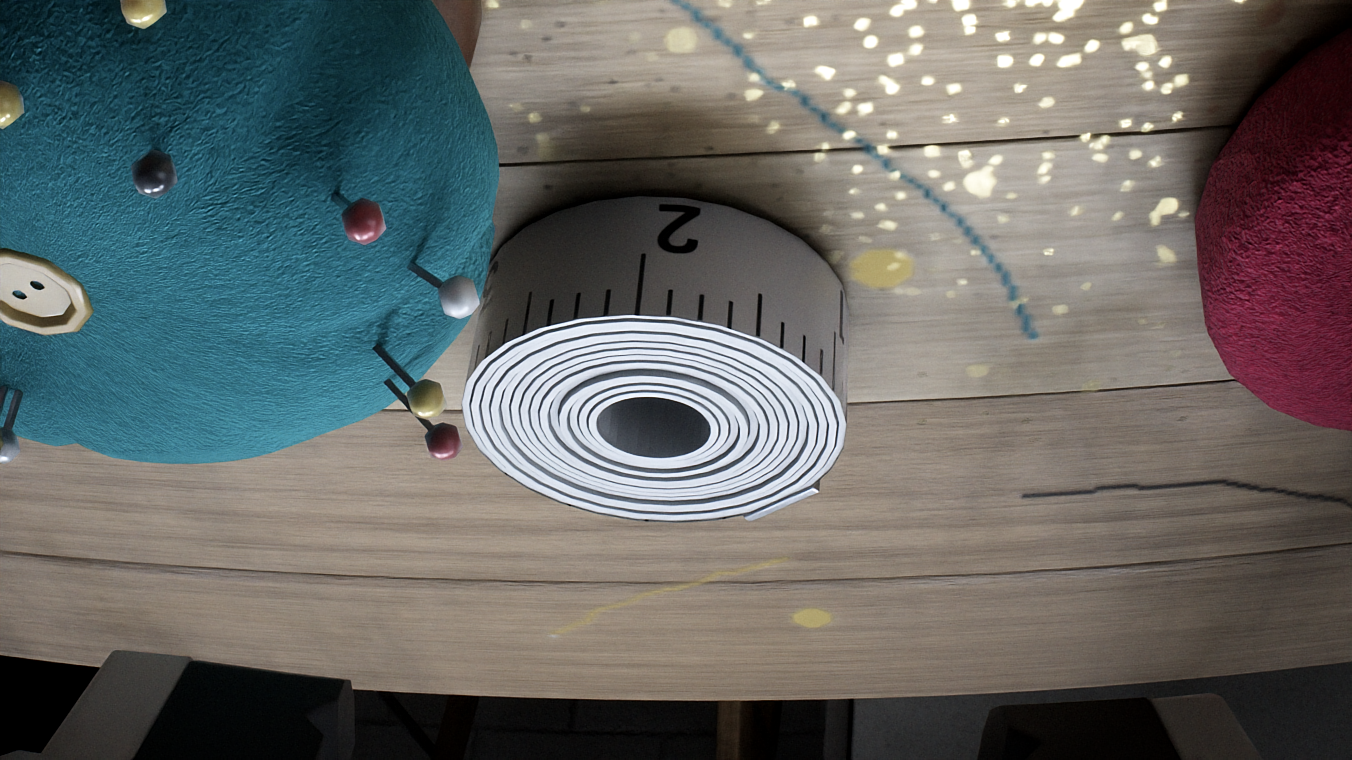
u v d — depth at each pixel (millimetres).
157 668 97
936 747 1274
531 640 268
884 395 209
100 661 300
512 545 246
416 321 143
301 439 160
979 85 171
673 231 183
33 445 245
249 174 127
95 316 140
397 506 242
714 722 1832
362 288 136
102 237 131
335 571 259
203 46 123
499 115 182
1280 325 165
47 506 258
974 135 176
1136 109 171
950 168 180
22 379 148
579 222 187
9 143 125
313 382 143
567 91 179
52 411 151
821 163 182
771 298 180
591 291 179
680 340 178
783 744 1795
